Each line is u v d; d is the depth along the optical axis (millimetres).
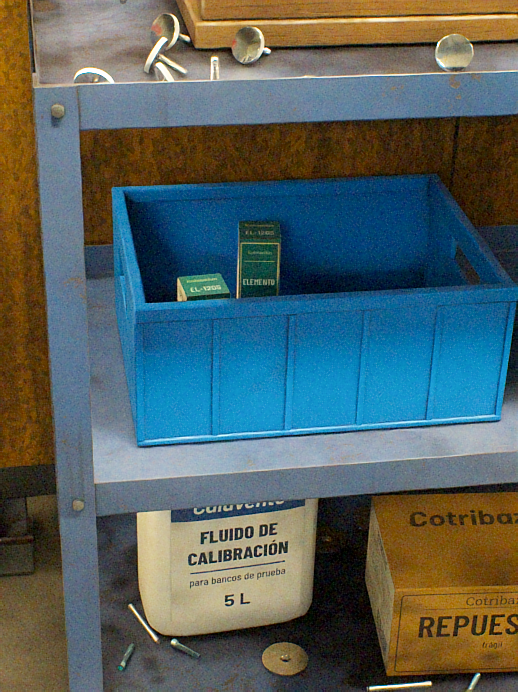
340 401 1215
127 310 1216
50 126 938
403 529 1464
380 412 1228
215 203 1373
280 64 1082
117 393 1282
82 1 1219
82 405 1057
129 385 1256
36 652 1639
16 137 1465
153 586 1451
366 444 1218
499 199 1604
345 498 1713
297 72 1066
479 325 1199
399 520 1477
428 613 1398
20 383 1621
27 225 1519
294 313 1158
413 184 1393
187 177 1522
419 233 1430
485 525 1474
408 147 1550
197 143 1504
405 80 968
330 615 1522
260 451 1204
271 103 960
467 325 1196
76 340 1027
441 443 1223
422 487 1160
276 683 1427
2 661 1625
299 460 1194
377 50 1119
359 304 1164
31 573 1763
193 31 1099
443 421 1243
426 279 1447
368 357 1196
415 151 1554
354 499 1712
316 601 1542
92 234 1538
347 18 1110
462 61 1071
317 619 1516
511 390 1306
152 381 1171
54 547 1813
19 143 1469
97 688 1209
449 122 1543
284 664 1445
